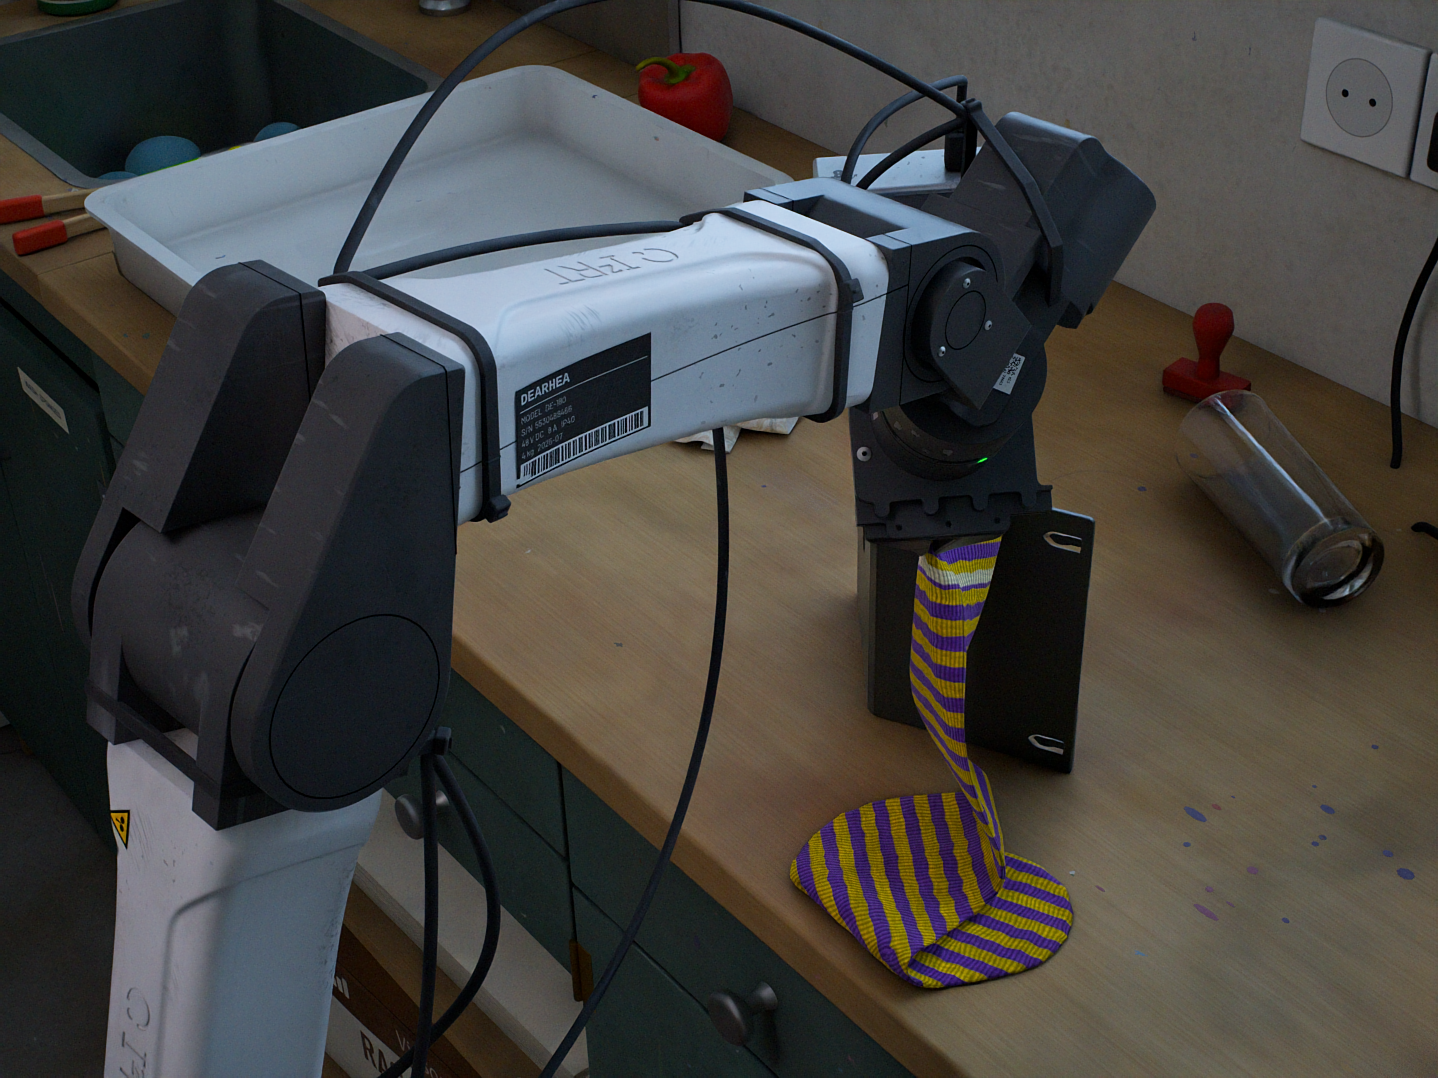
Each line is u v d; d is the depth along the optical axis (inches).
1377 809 40.38
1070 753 41.13
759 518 49.64
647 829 41.52
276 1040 23.42
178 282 57.37
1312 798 40.69
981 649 40.83
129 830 22.46
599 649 45.34
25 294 69.30
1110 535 48.69
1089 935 37.66
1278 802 40.61
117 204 60.65
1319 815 40.27
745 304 24.23
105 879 90.90
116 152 83.02
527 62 75.79
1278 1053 35.21
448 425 20.40
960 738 37.05
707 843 39.97
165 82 83.14
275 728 20.34
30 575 80.57
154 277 58.85
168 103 83.58
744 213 25.73
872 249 25.37
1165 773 41.42
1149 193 29.38
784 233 25.24
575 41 77.53
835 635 45.58
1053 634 39.78
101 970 86.24
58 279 61.44
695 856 40.20
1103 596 46.61
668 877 43.54
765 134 69.58
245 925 22.21
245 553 21.27
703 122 67.24
